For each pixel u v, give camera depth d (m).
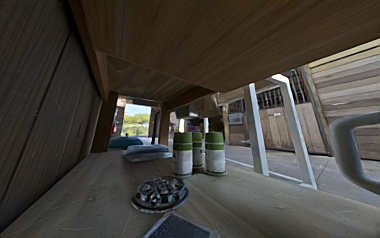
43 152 0.208
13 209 0.162
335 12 0.165
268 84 0.720
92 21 0.183
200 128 8.084
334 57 1.819
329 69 1.841
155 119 1.002
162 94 0.813
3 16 0.103
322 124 1.777
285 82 0.640
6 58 0.113
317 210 0.173
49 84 0.189
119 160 0.471
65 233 0.129
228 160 0.960
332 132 0.163
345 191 0.642
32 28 0.135
